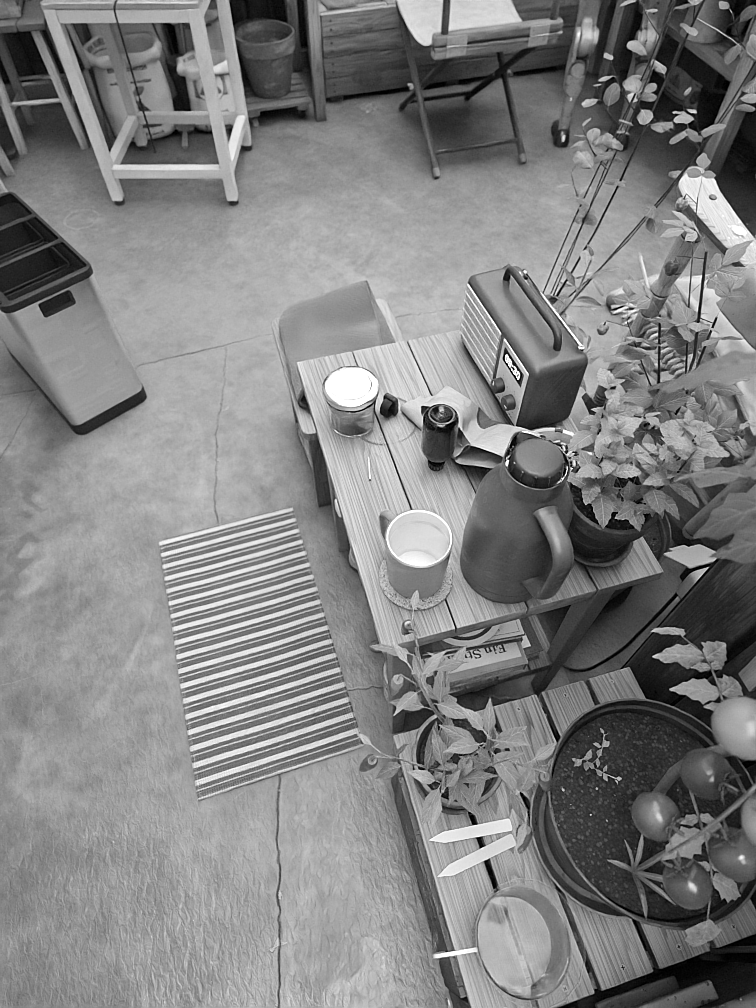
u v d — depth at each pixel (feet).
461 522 2.995
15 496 5.402
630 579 2.820
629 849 2.280
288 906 3.730
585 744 2.583
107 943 3.637
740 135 8.495
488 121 8.975
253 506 5.323
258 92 8.787
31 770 4.165
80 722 4.336
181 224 7.626
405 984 3.520
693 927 2.027
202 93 8.418
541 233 7.461
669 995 2.345
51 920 3.701
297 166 8.343
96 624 4.739
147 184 8.130
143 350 6.400
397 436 3.295
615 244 7.328
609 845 2.382
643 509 2.366
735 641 2.653
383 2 8.644
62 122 9.065
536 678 4.323
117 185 7.668
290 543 5.094
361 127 8.910
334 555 5.053
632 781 2.507
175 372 6.220
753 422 3.412
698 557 3.245
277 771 4.120
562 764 2.540
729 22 7.737
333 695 4.405
